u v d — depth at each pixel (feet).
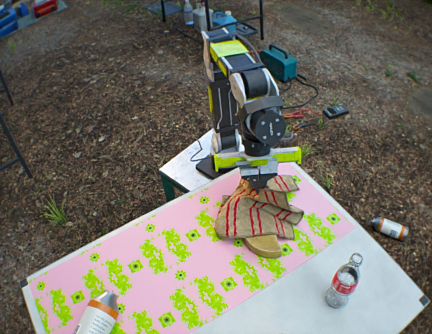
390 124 7.027
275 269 2.681
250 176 2.623
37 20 12.918
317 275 2.629
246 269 2.699
